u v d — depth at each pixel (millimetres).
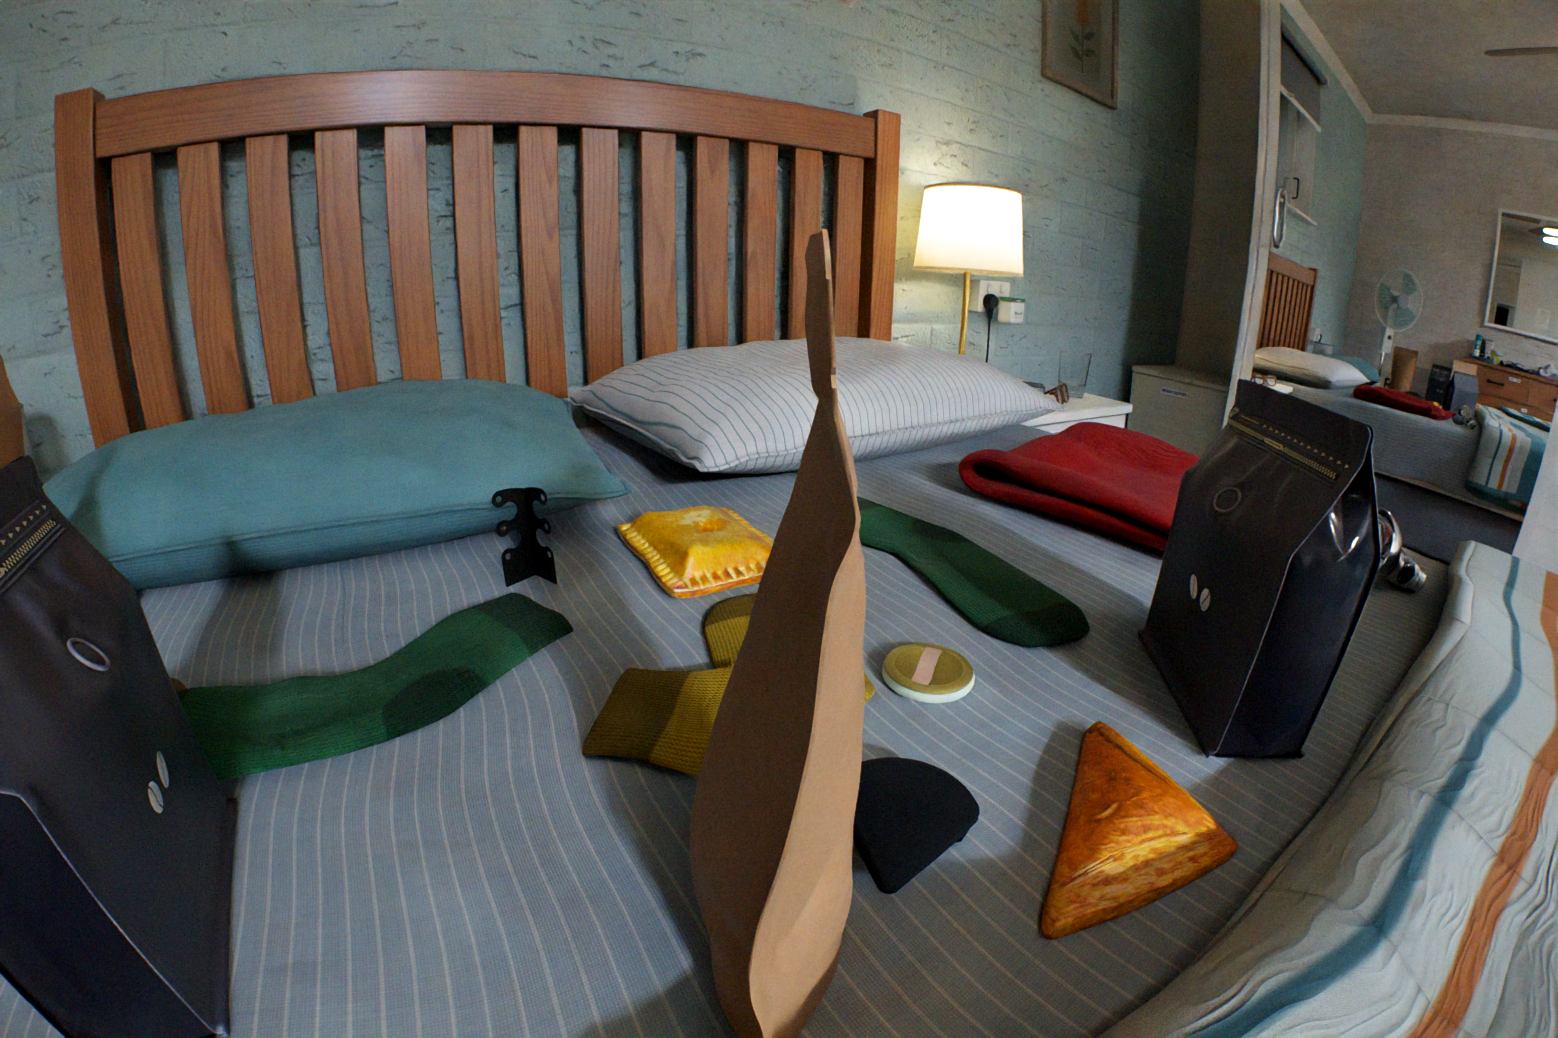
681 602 449
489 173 809
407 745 294
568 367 1030
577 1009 178
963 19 1185
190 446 413
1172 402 1759
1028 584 464
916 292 1368
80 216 510
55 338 577
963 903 222
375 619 407
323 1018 156
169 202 619
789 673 114
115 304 596
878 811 247
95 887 107
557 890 224
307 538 434
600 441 864
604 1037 169
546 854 240
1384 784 207
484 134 785
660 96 886
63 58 449
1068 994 181
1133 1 1447
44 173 495
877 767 272
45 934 93
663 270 1001
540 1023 171
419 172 758
